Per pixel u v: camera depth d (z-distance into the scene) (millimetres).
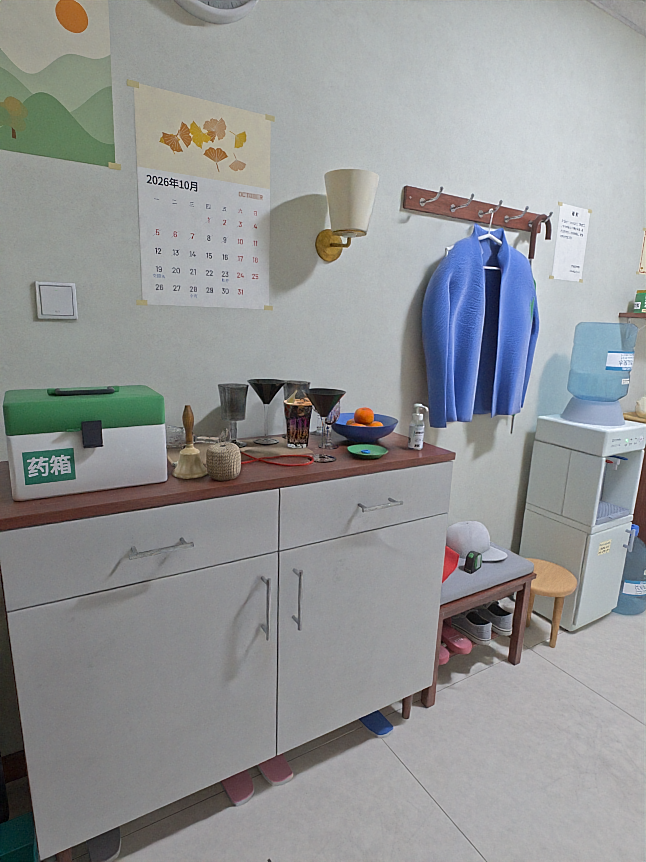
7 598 896
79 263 1210
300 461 1279
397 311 1731
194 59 1246
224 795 1354
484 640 1800
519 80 1801
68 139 1145
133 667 1049
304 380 1598
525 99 1834
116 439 1010
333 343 1625
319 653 1311
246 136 1349
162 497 1007
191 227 1325
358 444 1474
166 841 1227
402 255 1694
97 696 1022
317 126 1447
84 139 1161
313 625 1281
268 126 1374
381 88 1526
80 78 1132
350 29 1437
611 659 1969
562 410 2343
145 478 1056
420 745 1539
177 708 1125
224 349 1442
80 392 998
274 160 1403
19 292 1159
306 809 1323
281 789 1378
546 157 1951
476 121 1739
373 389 1747
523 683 1823
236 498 1093
